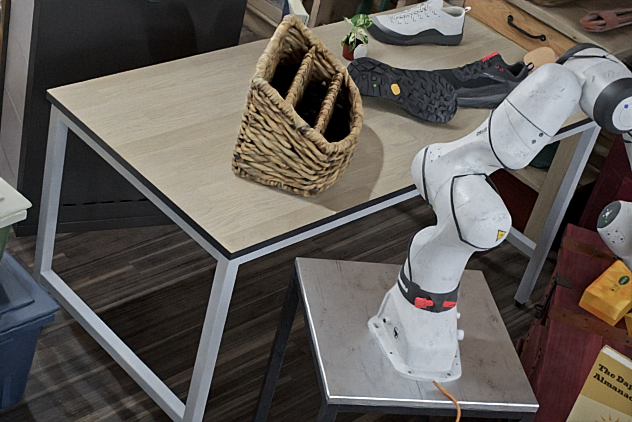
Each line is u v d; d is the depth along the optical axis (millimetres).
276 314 3467
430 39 3393
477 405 2284
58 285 3037
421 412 2274
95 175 3484
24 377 2921
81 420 2976
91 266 3464
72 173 3446
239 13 3335
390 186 2760
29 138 3315
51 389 3039
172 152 2680
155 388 2815
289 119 2539
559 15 3634
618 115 2103
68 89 2802
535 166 3959
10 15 3396
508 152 2147
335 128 2874
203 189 2590
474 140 2179
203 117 2829
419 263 2279
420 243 2266
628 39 3598
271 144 2582
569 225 3211
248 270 3605
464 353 2392
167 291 3446
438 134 3003
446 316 2316
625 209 2429
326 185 2660
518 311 3728
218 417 3085
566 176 3471
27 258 3432
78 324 3255
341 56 3235
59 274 3406
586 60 2178
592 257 3107
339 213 2635
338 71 2820
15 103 3420
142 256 3551
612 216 2433
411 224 3992
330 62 2819
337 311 2413
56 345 3171
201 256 3611
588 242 3163
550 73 2124
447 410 2282
